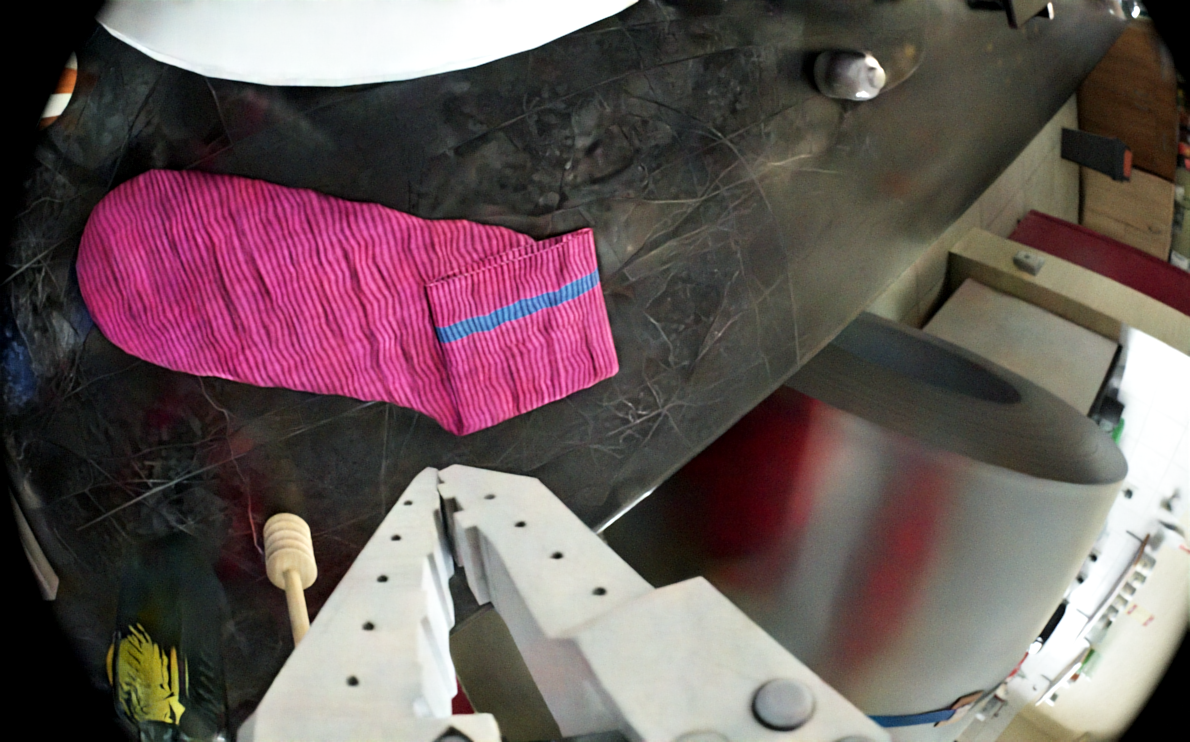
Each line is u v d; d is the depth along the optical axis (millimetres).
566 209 211
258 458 179
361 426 199
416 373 200
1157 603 1549
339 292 174
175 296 141
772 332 296
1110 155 2213
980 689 675
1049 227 2195
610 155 212
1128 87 2087
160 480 157
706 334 271
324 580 211
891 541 609
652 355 259
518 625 80
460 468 104
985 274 1914
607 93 201
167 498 160
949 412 696
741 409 305
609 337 233
